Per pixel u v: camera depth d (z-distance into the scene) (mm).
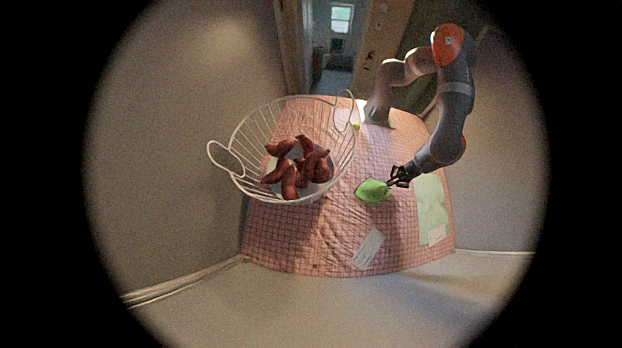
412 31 537
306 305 201
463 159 423
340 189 560
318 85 2388
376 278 345
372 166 615
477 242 211
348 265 404
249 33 246
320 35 2227
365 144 679
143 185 78
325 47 2594
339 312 174
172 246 119
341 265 406
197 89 172
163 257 86
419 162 309
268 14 267
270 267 395
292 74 1485
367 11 569
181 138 166
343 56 2815
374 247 433
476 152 320
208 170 269
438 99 215
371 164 620
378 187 492
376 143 685
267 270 369
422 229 445
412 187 557
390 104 639
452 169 516
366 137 704
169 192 140
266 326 103
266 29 319
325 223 492
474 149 334
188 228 181
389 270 375
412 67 306
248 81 369
